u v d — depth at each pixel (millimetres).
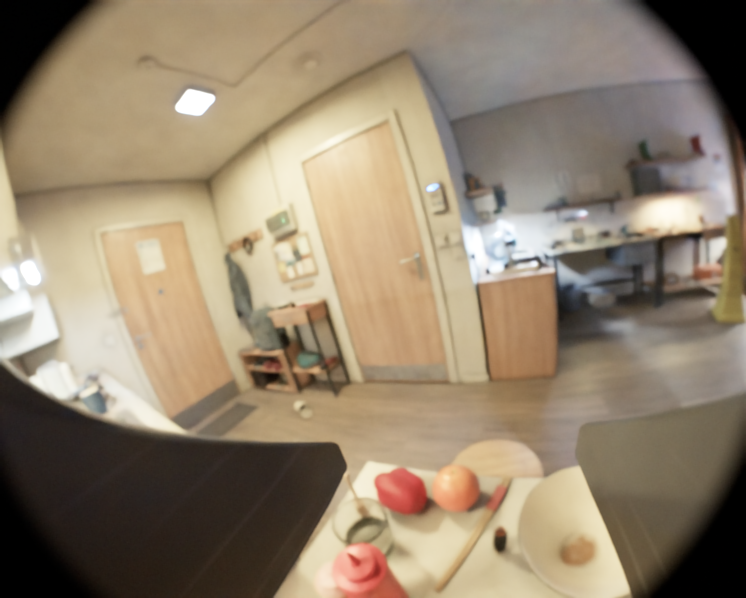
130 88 848
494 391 1682
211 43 840
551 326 1507
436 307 1842
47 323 940
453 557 263
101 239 1585
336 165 1840
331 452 71
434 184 1554
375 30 1080
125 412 603
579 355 1683
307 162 1940
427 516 346
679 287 1637
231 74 1139
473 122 2584
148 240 1973
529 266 1525
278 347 2423
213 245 2615
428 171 1566
